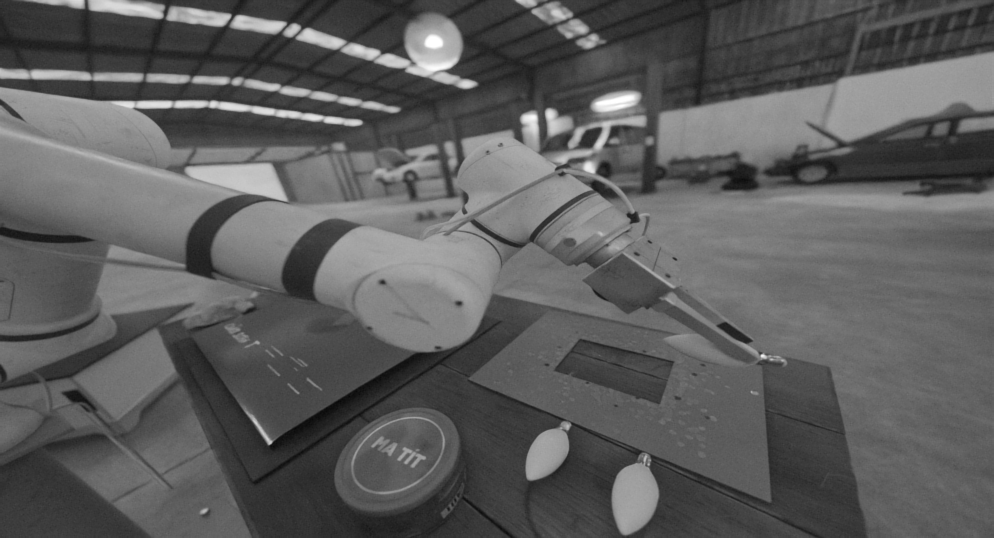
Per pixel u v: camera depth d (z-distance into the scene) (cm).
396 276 21.9
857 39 758.1
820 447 33.4
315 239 24.3
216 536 94.8
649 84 702.3
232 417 46.2
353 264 23.8
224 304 83.9
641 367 48.8
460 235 32.1
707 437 35.5
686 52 975.5
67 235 47.2
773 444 34.3
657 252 33.7
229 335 69.6
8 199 24.5
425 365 54.1
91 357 139.0
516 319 68.1
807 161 657.0
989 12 661.5
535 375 48.9
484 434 39.3
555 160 683.8
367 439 33.3
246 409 45.8
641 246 32.4
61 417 62.9
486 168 33.8
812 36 815.2
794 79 855.9
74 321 60.7
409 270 22.0
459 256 26.3
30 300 52.7
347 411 45.0
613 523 28.4
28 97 36.4
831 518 27.1
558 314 67.8
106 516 69.2
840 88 805.4
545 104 891.2
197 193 25.4
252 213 24.9
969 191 444.8
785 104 880.6
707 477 31.3
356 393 48.7
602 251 31.8
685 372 46.2
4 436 55.5
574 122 1272.9
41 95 38.0
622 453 35.0
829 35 798.3
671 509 29.0
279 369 54.3
